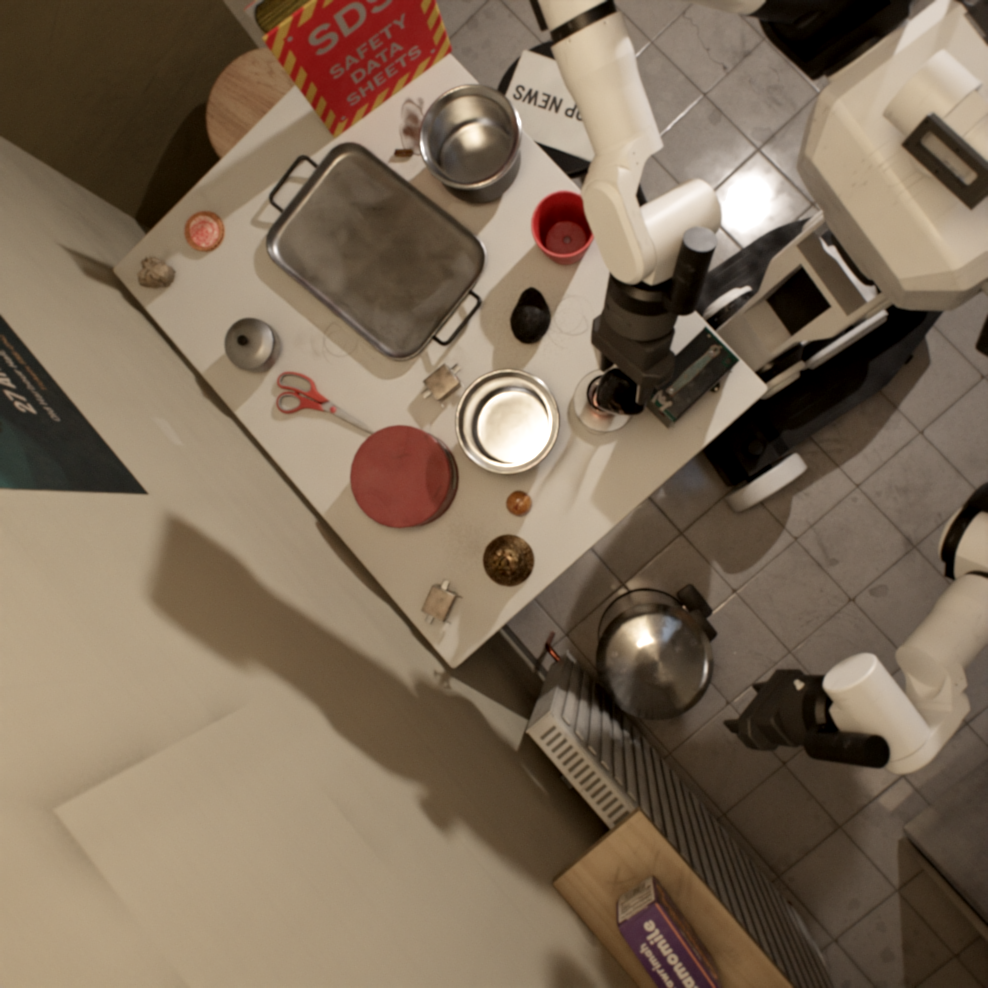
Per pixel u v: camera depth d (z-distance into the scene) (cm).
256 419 147.4
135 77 174.0
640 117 78.1
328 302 145.0
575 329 139.4
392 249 143.9
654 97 211.2
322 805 79.0
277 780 76.0
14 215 133.7
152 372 132.1
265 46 193.2
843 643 202.7
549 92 169.8
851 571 202.7
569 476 139.2
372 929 71.0
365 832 81.8
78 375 107.2
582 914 110.2
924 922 199.1
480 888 93.1
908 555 200.8
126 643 72.5
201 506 108.4
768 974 106.7
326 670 102.5
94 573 76.5
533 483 140.1
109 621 72.9
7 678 58.0
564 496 139.3
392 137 144.5
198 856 60.4
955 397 199.8
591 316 139.1
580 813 145.1
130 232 193.5
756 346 141.4
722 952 107.5
